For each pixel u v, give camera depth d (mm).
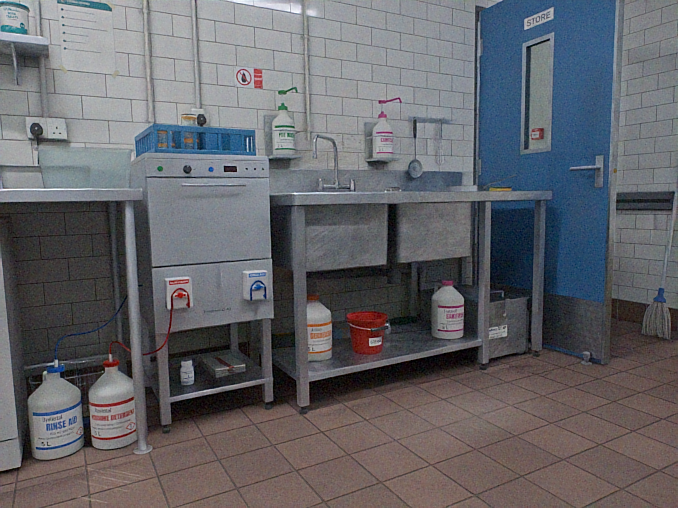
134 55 2243
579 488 1506
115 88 2217
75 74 2138
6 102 2028
